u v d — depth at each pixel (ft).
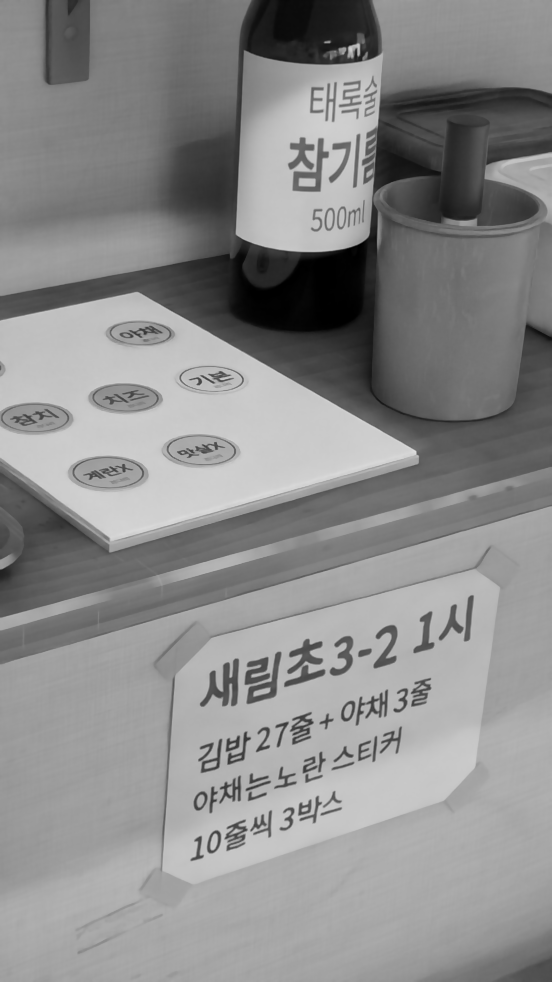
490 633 4.413
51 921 4.017
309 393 3.051
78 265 3.466
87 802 3.949
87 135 3.378
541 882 4.865
